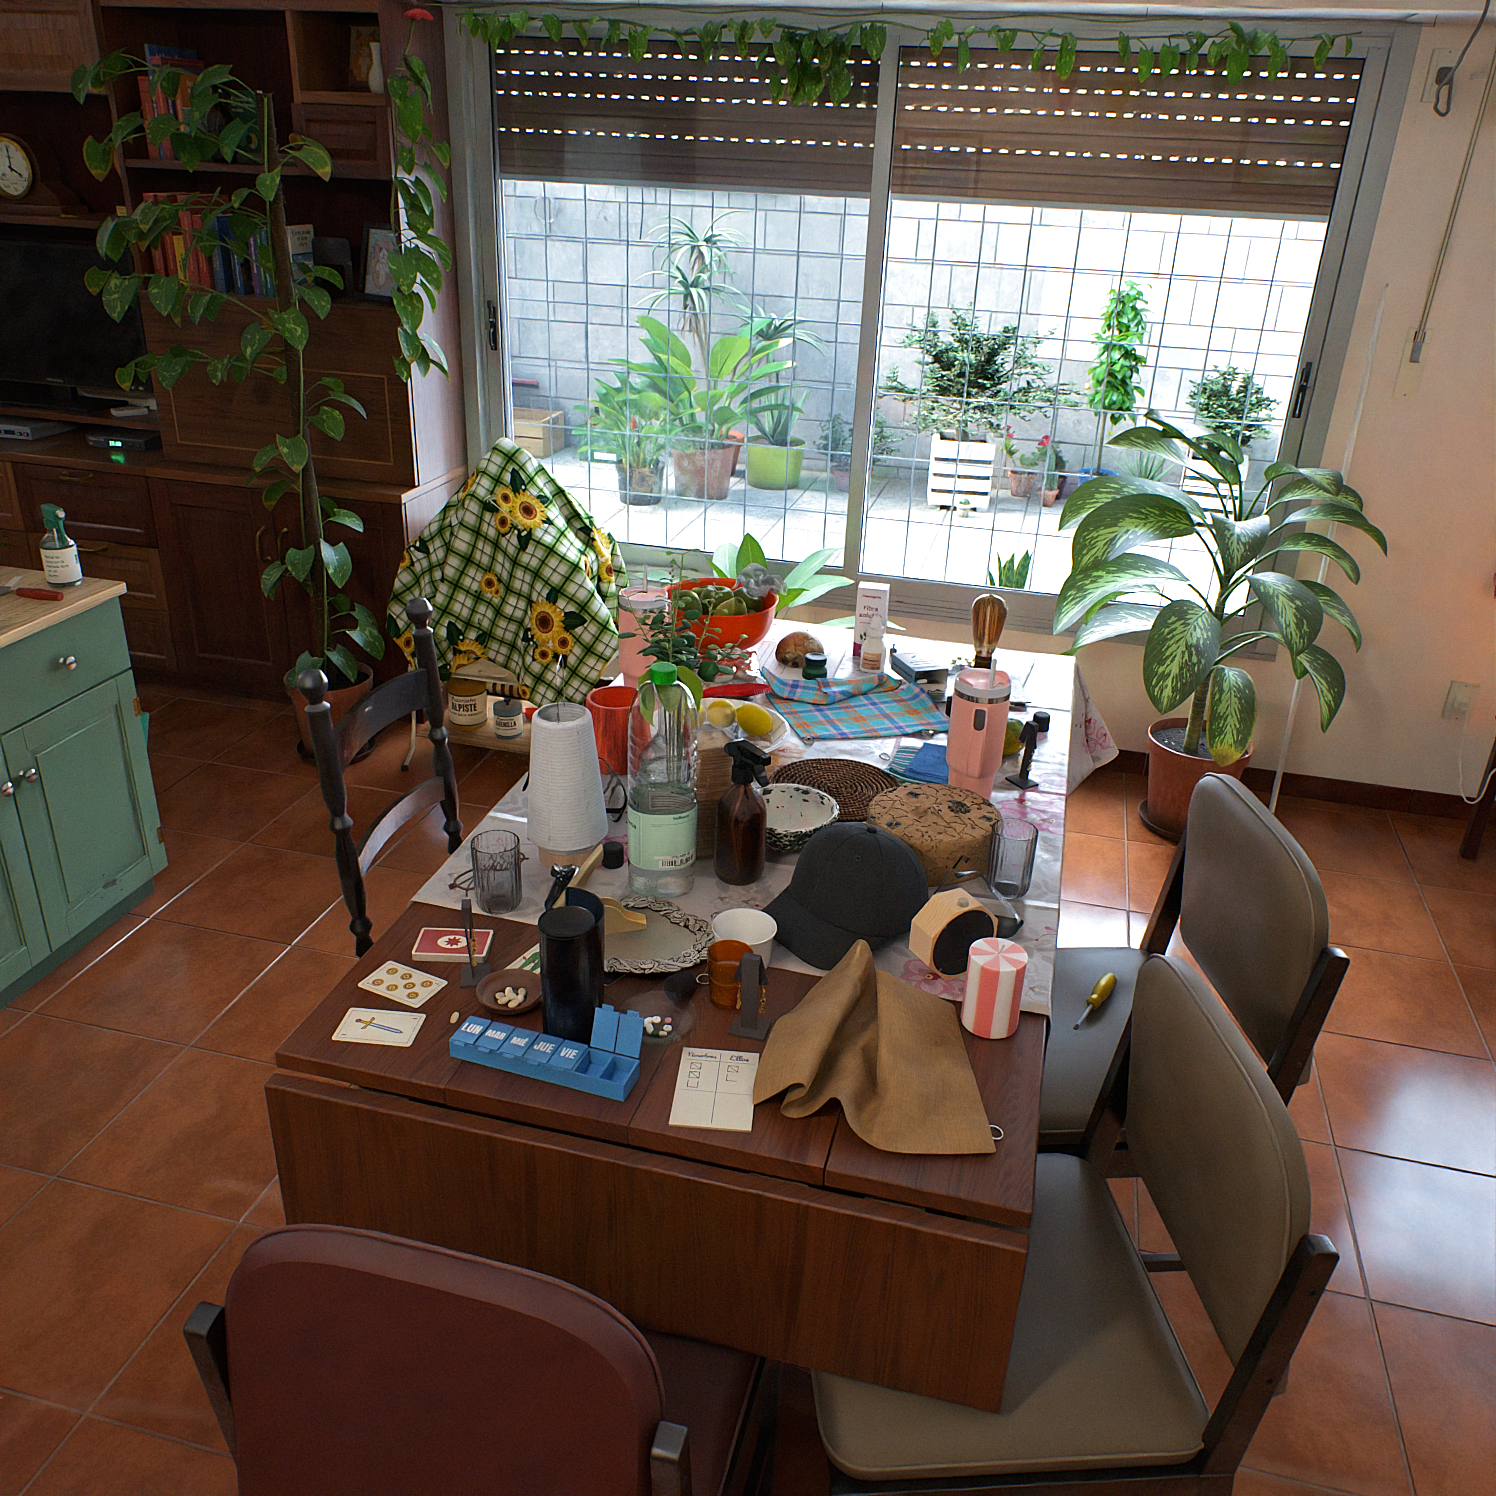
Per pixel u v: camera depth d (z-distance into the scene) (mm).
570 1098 1416
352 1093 1446
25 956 2668
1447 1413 1963
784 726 2282
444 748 2332
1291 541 3293
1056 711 2456
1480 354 3266
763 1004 1518
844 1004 1483
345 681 3763
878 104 3373
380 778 3716
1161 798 3565
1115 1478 1410
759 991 1609
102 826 2845
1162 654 3114
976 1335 1344
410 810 2268
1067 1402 1424
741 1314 1418
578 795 1792
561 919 1440
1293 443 3469
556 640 3449
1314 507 3277
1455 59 3012
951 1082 1447
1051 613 3818
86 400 4153
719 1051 1495
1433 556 3491
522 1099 1411
